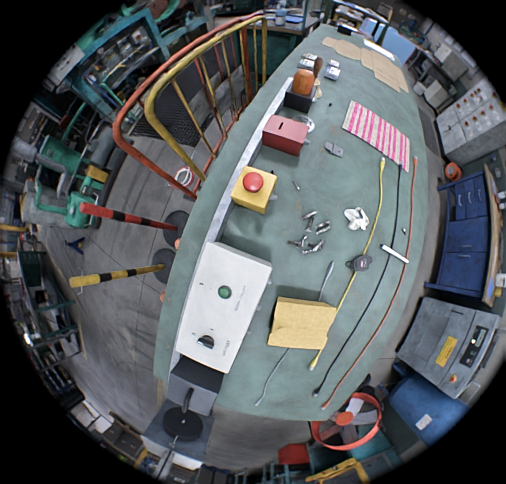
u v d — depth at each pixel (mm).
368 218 405
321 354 376
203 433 714
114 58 484
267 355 376
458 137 913
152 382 1120
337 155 412
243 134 420
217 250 302
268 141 391
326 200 407
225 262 300
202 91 612
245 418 1101
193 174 1284
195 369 323
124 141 365
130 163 1307
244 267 300
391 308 386
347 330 382
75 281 359
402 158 418
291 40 616
